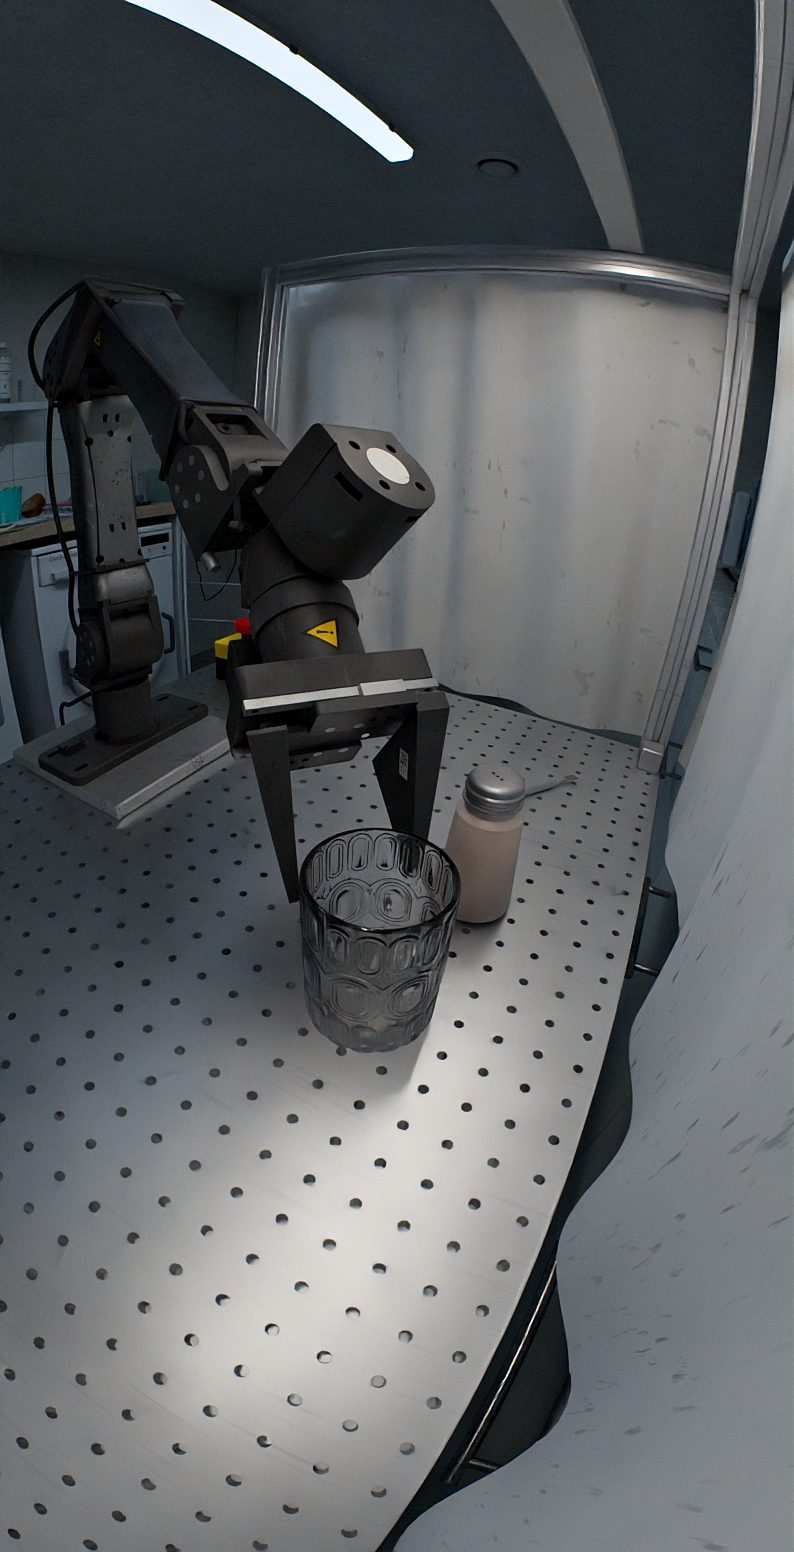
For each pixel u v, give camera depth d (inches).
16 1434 3.23
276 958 13.98
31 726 70.31
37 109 15.69
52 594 59.56
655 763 24.22
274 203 45.60
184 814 18.80
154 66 14.95
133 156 28.81
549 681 27.53
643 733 25.97
